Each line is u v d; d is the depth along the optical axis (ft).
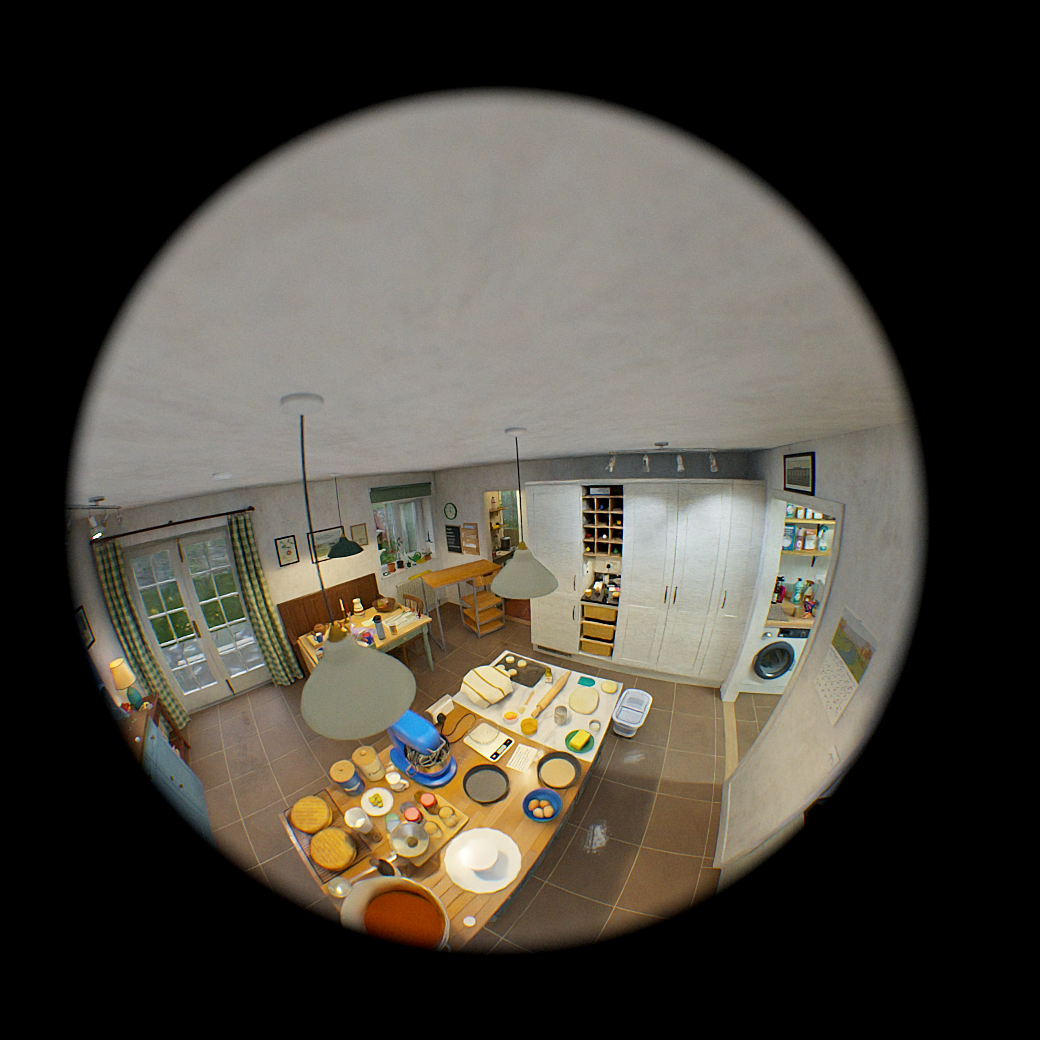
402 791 2.501
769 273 0.312
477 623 11.572
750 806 1.639
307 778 3.982
